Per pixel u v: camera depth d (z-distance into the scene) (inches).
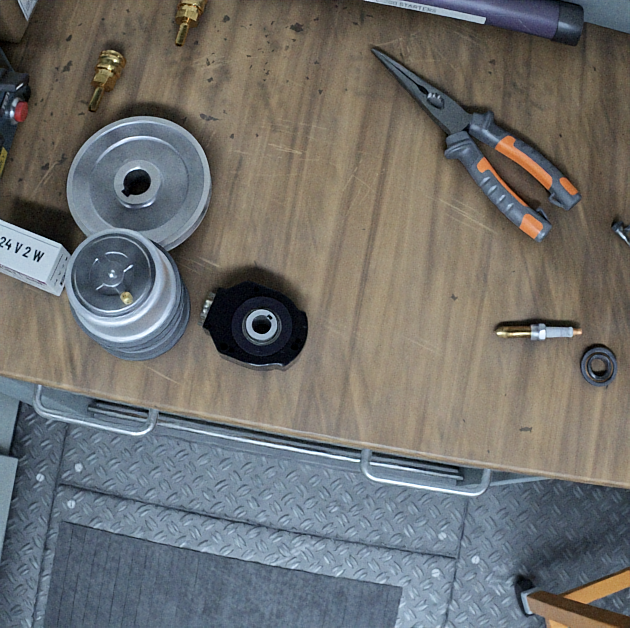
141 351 27.96
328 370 28.99
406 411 28.79
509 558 61.42
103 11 31.69
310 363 29.02
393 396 28.88
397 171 30.60
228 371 28.87
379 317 29.44
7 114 28.88
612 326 29.67
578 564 61.44
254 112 30.91
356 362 29.08
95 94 30.18
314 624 59.80
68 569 59.95
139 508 61.33
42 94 30.84
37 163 30.24
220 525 61.30
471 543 61.60
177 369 28.82
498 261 30.02
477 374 29.14
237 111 30.90
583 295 29.87
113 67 30.15
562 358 29.35
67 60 31.18
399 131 30.94
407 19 32.00
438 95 30.66
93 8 31.71
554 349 29.41
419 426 28.69
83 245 24.98
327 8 31.98
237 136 30.68
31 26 31.48
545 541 61.76
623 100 31.65
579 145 31.13
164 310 26.15
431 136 30.95
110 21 31.60
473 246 30.10
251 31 31.65
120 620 59.26
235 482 62.02
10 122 29.15
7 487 56.72
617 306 29.83
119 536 60.66
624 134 31.32
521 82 31.60
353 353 29.15
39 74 31.02
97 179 29.14
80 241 29.66
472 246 30.10
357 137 30.83
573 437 28.77
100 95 30.24
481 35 31.98
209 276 29.54
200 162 29.18
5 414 56.86
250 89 31.11
